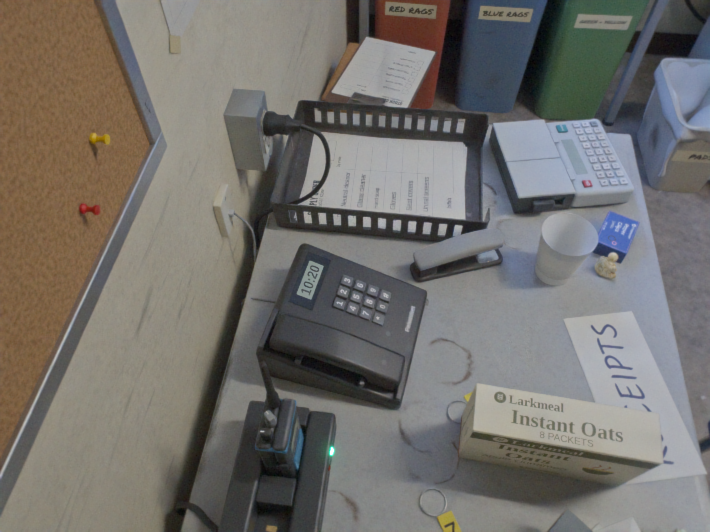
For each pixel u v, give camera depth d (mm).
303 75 1387
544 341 846
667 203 1992
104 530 594
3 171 378
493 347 841
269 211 986
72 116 448
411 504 717
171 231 691
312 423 726
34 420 427
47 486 484
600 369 818
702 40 2229
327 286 835
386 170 1043
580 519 705
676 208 1979
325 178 941
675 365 822
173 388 746
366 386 772
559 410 646
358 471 741
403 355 810
